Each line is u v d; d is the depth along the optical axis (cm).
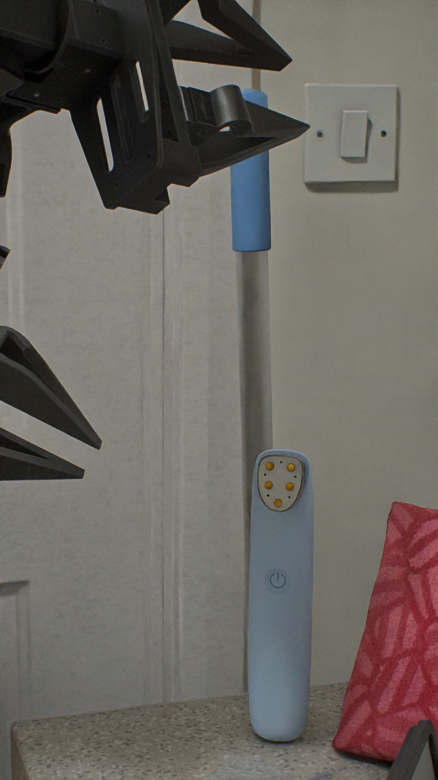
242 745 77.9
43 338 127.9
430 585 77.5
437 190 129.0
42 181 124.9
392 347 131.0
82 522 132.6
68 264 127.1
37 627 133.5
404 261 129.5
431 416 133.7
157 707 82.6
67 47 62.0
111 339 129.8
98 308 128.8
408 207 128.6
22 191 124.6
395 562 79.3
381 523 134.5
